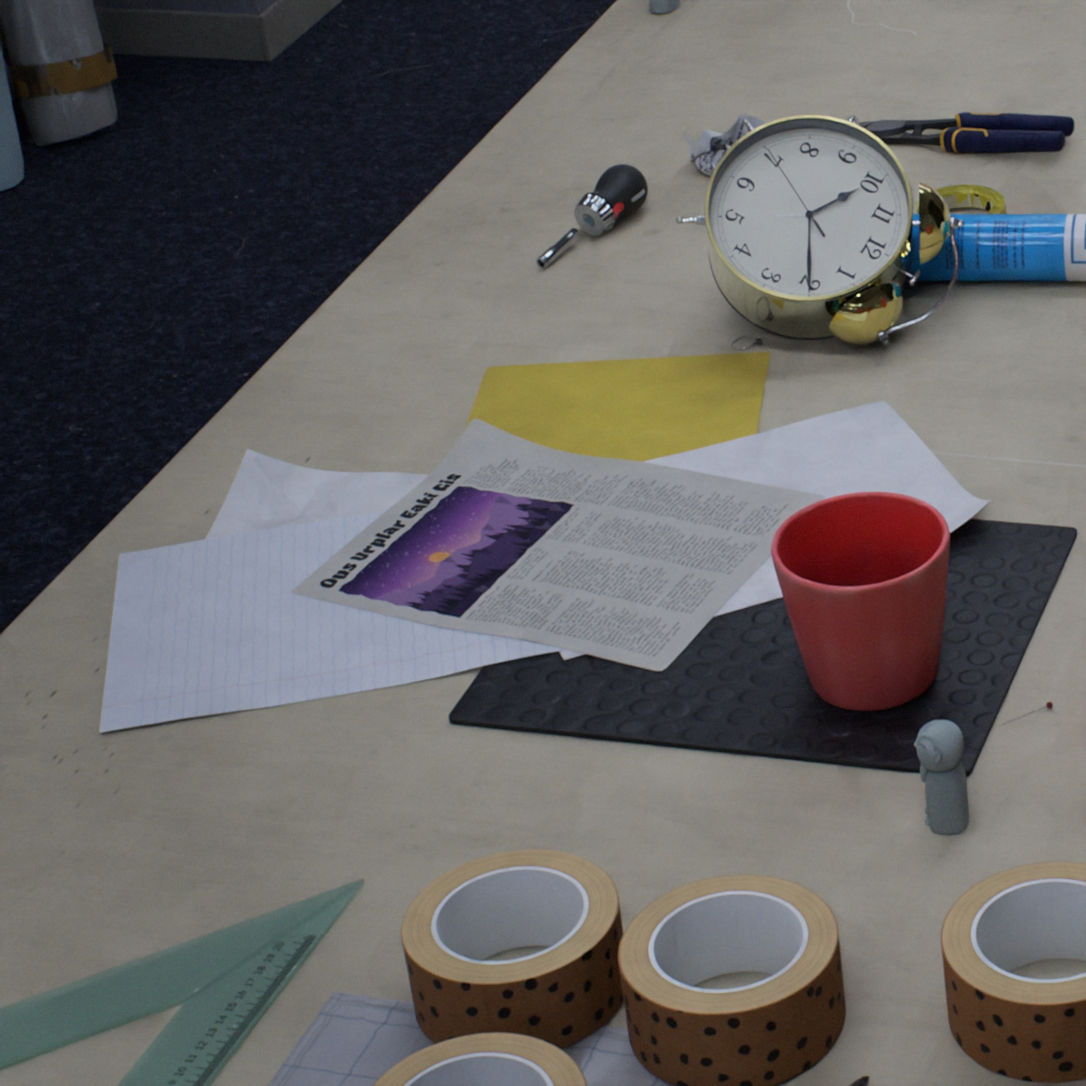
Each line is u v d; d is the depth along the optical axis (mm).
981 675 1811
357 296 2332
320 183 4574
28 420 3970
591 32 2782
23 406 4006
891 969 1586
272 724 1827
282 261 4342
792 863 1671
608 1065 1534
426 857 1700
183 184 4606
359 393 2193
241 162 4664
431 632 1901
